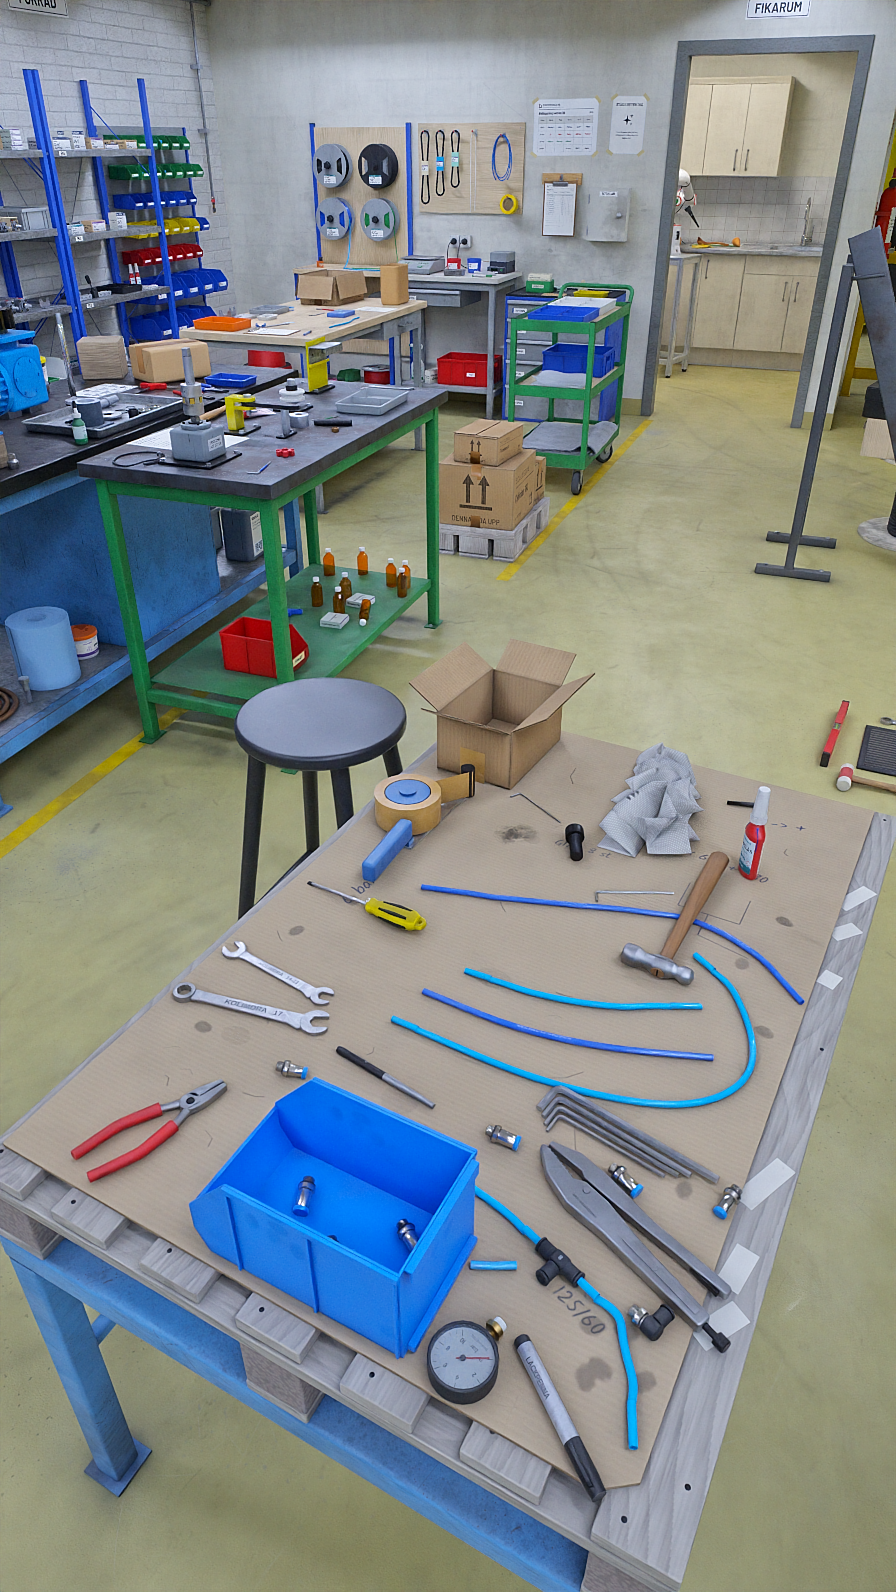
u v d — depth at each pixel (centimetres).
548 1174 105.4
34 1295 120.5
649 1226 100.4
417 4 641.7
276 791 303.3
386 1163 102.0
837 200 615.1
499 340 731.3
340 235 715.8
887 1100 205.1
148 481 273.5
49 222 596.7
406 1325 89.0
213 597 383.2
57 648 312.9
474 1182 96.2
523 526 472.8
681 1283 96.7
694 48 601.7
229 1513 143.4
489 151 669.0
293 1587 136.0
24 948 244.2
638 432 679.6
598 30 614.9
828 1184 188.5
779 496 556.1
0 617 359.8
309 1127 105.8
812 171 827.0
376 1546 140.0
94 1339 131.0
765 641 394.2
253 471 271.1
